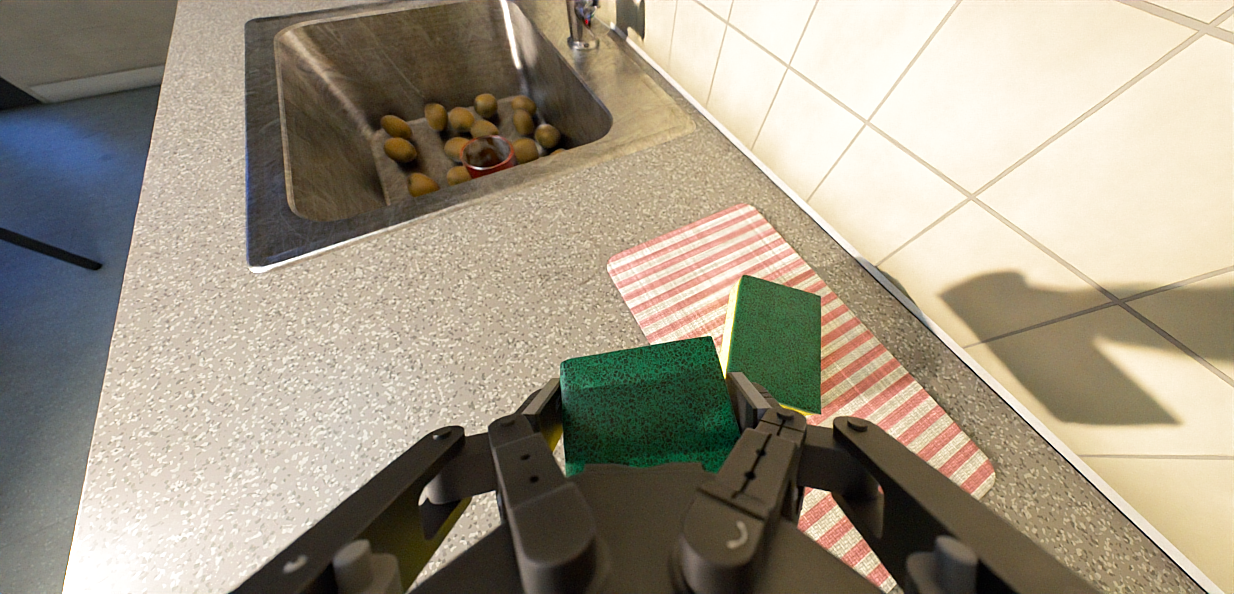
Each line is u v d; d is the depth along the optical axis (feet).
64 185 4.646
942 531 0.182
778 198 1.153
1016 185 0.658
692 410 0.392
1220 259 0.499
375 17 1.655
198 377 0.749
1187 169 0.491
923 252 0.864
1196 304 0.534
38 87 5.302
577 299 0.906
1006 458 0.764
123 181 4.744
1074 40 0.528
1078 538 0.692
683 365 0.417
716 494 0.181
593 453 0.372
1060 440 0.776
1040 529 0.696
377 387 0.761
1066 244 0.632
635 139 1.258
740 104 1.194
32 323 3.664
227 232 0.948
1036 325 0.724
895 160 0.829
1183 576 0.670
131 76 5.675
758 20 0.992
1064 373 0.718
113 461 0.661
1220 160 0.466
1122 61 0.500
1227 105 0.446
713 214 1.086
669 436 0.379
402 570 0.227
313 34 1.591
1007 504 0.716
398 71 1.862
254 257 0.898
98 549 0.594
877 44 0.759
